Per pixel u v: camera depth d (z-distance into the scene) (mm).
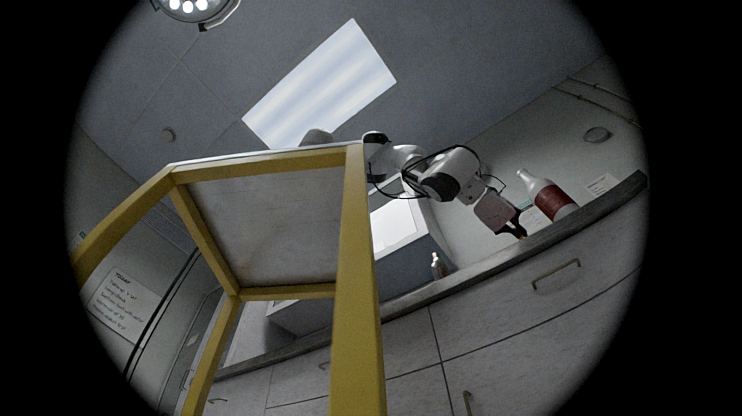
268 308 1671
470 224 1526
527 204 1355
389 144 1001
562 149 1435
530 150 1608
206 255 542
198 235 510
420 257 1325
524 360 432
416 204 1448
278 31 1703
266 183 475
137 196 362
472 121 2060
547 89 1893
